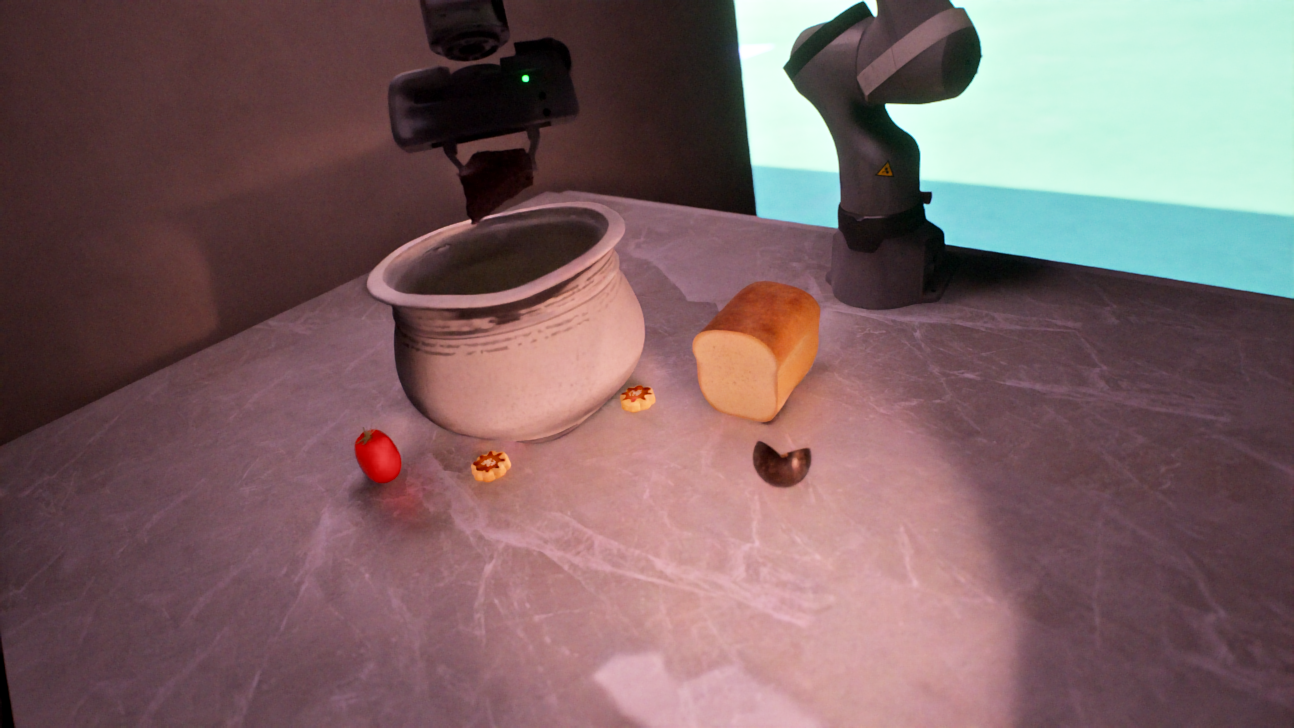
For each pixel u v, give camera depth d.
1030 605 0.562
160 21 1.277
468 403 0.735
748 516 0.706
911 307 0.997
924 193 1.003
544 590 0.672
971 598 0.579
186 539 0.842
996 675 0.518
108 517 0.913
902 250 0.968
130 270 1.352
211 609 0.730
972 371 0.843
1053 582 0.576
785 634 0.583
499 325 0.709
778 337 0.779
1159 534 0.596
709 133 2.446
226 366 1.261
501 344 0.715
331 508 0.842
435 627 0.657
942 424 0.771
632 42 2.094
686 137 2.370
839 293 1.048
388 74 1.608
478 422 0.748
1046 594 0.568
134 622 0.734
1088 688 0.497
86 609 0.765
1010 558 0.605
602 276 0.764
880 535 0.654
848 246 0.998
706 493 0.746
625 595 0.649
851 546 0.649
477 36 0.709
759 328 0.780
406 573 0.725
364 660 0.638
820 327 0.996
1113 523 0.615
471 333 0.710
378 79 1.595
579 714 0.555
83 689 0.666
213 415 1.106
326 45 1.496
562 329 0.729
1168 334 0.834
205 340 1.483
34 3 1.144
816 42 0.885
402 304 0.696
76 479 1.014
